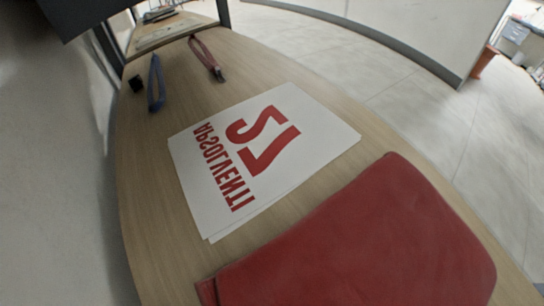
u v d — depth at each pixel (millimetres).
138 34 993
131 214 228
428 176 242
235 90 390
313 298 144
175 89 418
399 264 151
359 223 182
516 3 1254
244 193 246
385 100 663
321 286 150
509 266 120
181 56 551
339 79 752
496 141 509
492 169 428
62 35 159
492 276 102
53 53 210
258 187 251
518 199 330
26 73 134
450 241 151
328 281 152
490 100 722
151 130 334
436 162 476
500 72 1154
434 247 153
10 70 102
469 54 568
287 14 1523
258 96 371
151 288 167
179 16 1126
